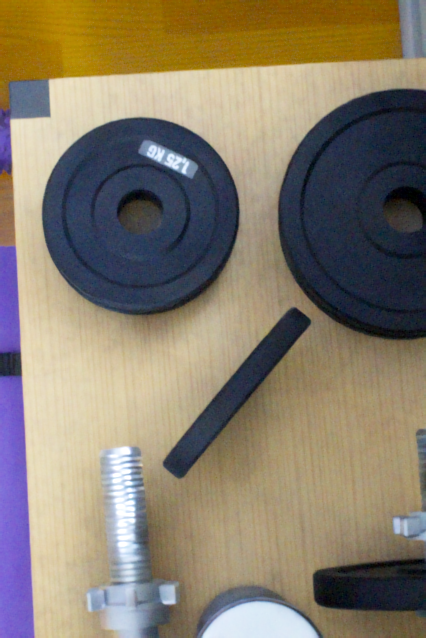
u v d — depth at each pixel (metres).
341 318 0.950
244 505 0.960
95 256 0.951
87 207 0.955
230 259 0.980
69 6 1.642
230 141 0.990
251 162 0.988
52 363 0.972
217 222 0.951
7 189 1.617
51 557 0.956
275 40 1.636
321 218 0.947
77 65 1.634
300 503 0.960
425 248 0.942
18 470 1.471
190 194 0.956
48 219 0.951
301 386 0.969
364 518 0.959
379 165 0.951
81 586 0.954
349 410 0.967
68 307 0.976
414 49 1.577
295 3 1.642
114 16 1.641
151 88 0.994
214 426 0.843
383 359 0.971
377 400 0.968
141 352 0.973
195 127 0.991
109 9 1.642
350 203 0.948
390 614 0.951
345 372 0.970
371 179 0.948
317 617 0.951
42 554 0.957
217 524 0.959
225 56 1.634
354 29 1.638
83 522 0.959
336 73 0.995
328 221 0.947
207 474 0.963
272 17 1.640
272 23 1.639
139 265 0.950
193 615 0.952
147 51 1.636
